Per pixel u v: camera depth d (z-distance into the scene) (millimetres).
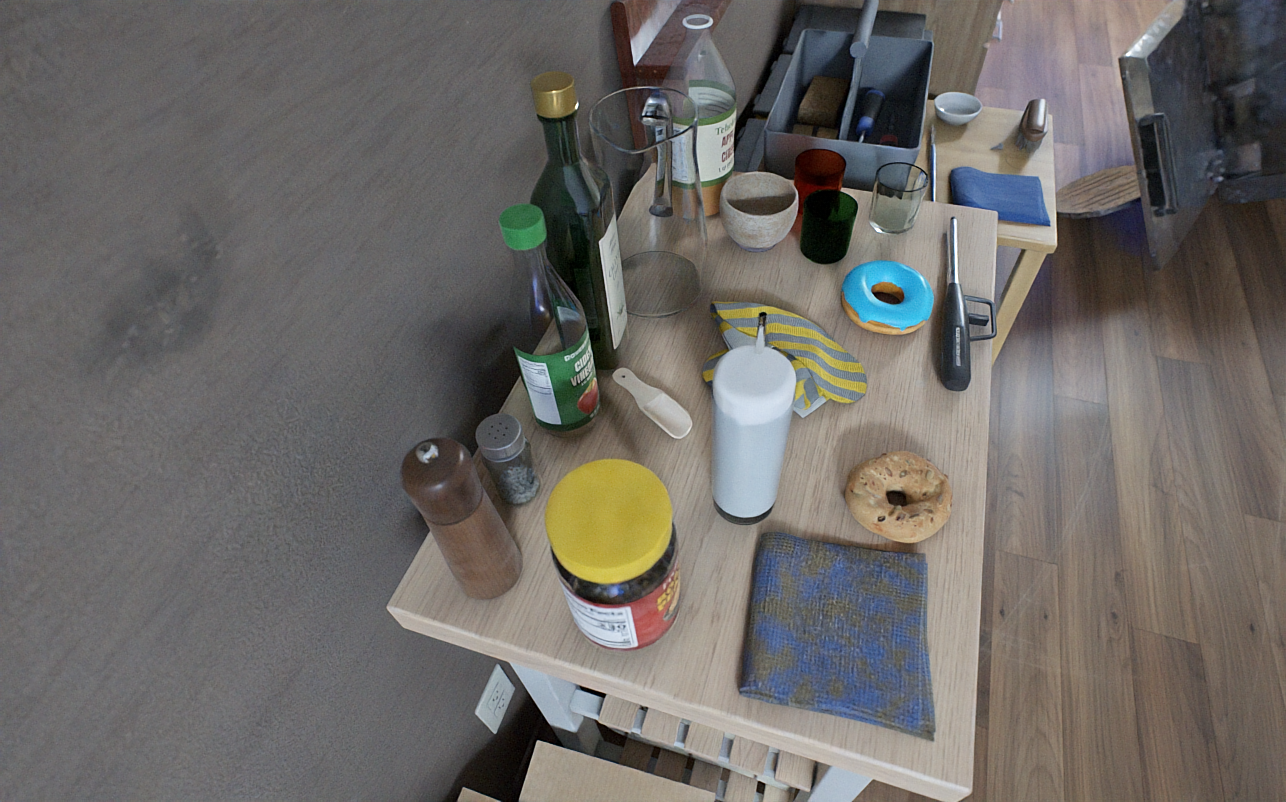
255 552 510
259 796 573
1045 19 3117
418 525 723
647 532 439
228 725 522
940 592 566
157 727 460
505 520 619
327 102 484
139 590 425
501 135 713
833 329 752
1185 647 1395
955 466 640
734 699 520
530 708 1207
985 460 644
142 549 421
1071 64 2859
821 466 644
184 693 476
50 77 323
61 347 353
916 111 1083
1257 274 2055
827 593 563
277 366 492
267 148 445
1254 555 1512
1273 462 1655
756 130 1666
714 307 766
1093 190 2197
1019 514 1589
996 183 1029
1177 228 1923
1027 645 1406
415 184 597
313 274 506
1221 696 1336
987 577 1498
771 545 584
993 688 1356
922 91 1064
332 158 499
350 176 521
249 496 493
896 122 1143
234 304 446
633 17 915
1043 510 1593
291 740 597
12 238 322
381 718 734
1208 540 1536
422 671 799
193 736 492
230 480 474
